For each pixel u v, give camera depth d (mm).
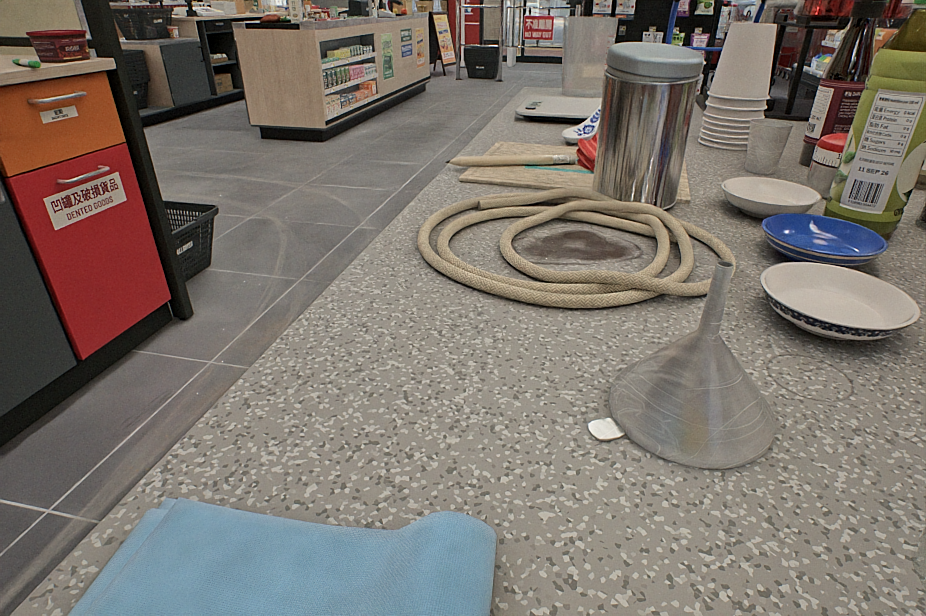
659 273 426
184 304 1994
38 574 1136
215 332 1962
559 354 328
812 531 221
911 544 216
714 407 251
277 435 265
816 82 5659
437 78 7914
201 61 5438
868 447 262
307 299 2181
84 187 1564
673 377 260
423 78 6607
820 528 222
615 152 523
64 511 1276
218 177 3606
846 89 643
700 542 216
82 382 1675
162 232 1853
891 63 431
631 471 248
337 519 223
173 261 1916
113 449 1453
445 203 561
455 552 186
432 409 284
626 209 505
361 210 3077
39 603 190
